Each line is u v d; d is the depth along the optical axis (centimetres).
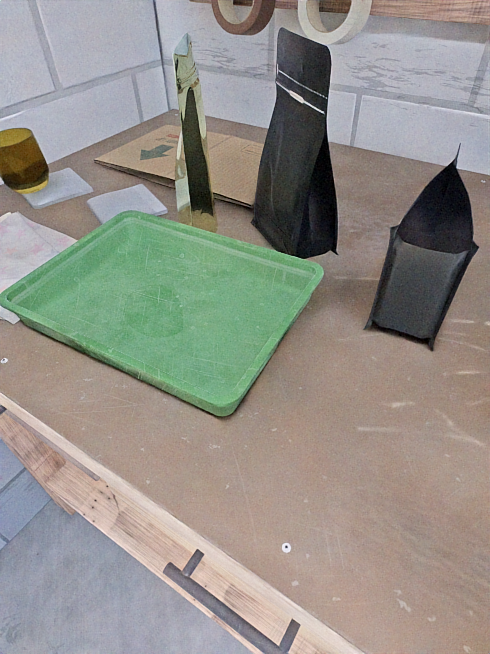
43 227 61.1
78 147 89.1
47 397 42.1
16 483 110.9
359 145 85.8
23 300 48.8
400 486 34.9
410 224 41.3
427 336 45.5
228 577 45.5
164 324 48.8
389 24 70.7
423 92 74.0
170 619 103.7
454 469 35.9
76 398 42.0
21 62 73.5
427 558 31.0
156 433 38.9
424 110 75.5
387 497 34.3
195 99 50.1
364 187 73.2
